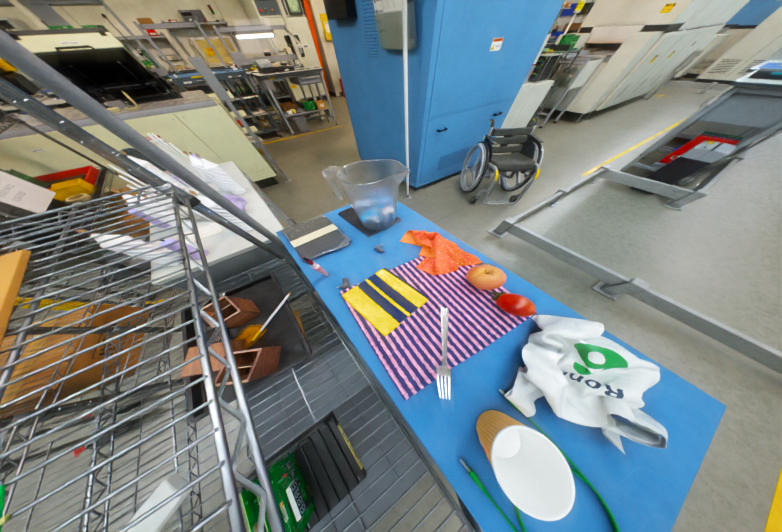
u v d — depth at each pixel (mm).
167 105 1372
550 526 218
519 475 224
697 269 1299
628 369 265
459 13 914
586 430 268
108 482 370
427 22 915
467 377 314
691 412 276
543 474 216
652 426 232
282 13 2556
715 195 1803
